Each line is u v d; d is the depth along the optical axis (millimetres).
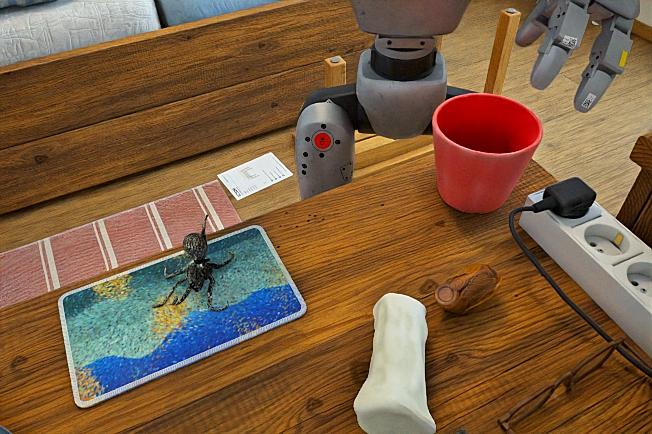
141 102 1616
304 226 579
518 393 441
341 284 523
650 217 546
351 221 582
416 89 767
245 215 1661
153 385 454
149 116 1658
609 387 442
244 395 446
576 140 1877
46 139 1557
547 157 1817
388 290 517
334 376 456
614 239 517
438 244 556
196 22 1560
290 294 512
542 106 2025
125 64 1519
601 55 526
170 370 460
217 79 1681
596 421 423
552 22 521
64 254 1558
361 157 1724
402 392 384
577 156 1816
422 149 1820
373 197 608
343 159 840
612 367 455
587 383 445
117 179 1795
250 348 476
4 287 1482
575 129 1921
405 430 400
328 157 836
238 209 1680
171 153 1781
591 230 519
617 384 444
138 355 471
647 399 434
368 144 1775
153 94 1617
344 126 819
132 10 1493
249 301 508
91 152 1648
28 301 519
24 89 1440
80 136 1598
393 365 408
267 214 593
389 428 402
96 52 1462
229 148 1896
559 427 420
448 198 585
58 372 465
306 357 469
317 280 527
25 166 1581
